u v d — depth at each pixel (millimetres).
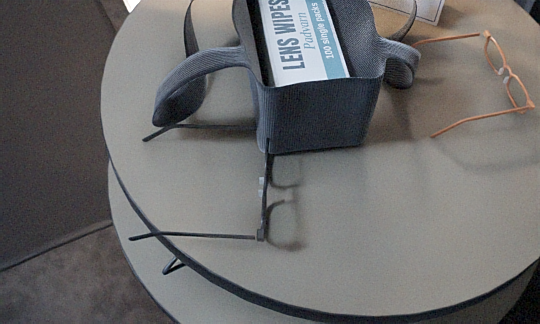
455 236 602
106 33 2189
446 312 569
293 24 668
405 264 582
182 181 628
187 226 597
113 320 1550
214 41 753
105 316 1555
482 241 600
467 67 749
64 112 1957
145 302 1588
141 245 792
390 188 634
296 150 651
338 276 572
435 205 624
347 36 669
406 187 636
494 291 575
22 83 2029
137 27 765
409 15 798
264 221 564
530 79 744
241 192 624
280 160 650
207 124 674
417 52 641
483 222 613
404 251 590
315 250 588
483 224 612
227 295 756
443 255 589
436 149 668
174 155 647
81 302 1573
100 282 1613
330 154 657
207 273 577
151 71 719
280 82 615
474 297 561
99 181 1802
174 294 753
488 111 706
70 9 2270
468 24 800
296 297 558
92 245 1680
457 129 687
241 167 642
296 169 644
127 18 775
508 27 804
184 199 616
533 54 774
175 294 753
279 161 649
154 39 752
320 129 623
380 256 586
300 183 633
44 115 1946
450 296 562
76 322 1537
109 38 2173
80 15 2249
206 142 659
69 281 1608
